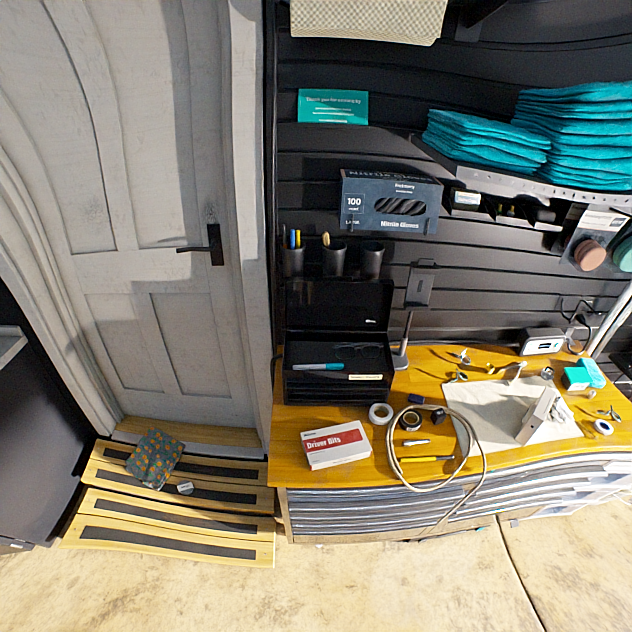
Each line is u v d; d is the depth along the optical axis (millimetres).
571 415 822
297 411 913
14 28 704
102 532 1241
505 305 1052
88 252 1103
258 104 696
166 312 1282
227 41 608
